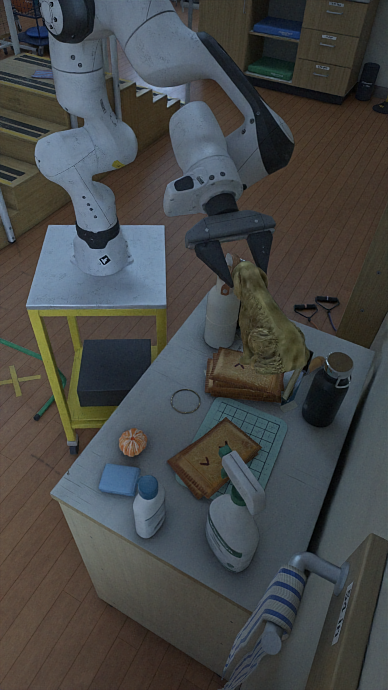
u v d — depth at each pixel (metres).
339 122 4.159
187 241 0.699
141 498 0.755
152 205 3.073
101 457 0.948
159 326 1.309
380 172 3.532
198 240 0.703
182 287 2.516
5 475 1.735
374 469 0.625
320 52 4.169
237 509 0.688
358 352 1.179
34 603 1.450
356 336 1.424
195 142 0.725
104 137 1.064
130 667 1.348
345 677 0.332
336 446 0.989
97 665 1.348
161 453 0.960
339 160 3.641
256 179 0.814
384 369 1.006
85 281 1.299
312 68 4.283
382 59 4.413
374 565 0.385
